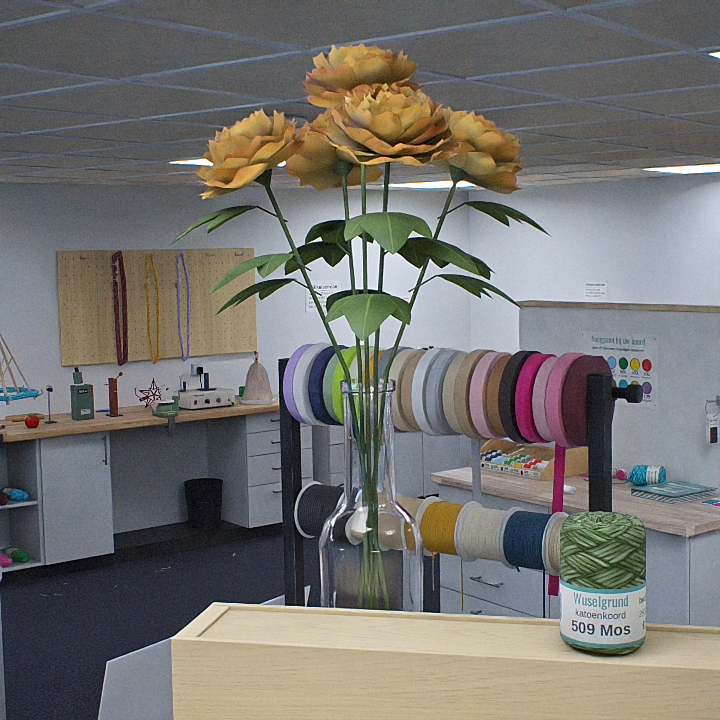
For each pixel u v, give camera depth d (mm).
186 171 6398
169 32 2394
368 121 1131
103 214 7406
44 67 2804
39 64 2759
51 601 6318
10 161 5509
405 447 8254
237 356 8055
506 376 1690
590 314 5101
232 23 2314
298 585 1981
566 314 5211
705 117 4200
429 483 8407
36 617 6042
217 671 1172
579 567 1111
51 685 5078
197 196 7797
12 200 7052
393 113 1125
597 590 1105
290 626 1224
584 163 6319
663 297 7812
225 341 7957
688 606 4163
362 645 1161
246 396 7581
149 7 2149
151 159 5555
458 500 5072
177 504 7740
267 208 8128
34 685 5082
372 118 1125
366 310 1176
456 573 5116
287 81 3112
